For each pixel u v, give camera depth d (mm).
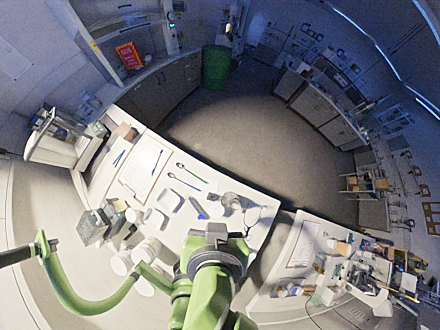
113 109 483
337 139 1524
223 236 92
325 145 1777
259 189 1240
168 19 439
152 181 355
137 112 874
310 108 1560
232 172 1302
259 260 348
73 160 216
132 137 401
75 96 375
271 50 2473
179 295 88
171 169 390
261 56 2911
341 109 1157
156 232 276
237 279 51
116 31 235
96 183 292
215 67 1375
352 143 1322
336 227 297
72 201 192
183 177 384
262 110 1827
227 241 90
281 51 2606
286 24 1566
